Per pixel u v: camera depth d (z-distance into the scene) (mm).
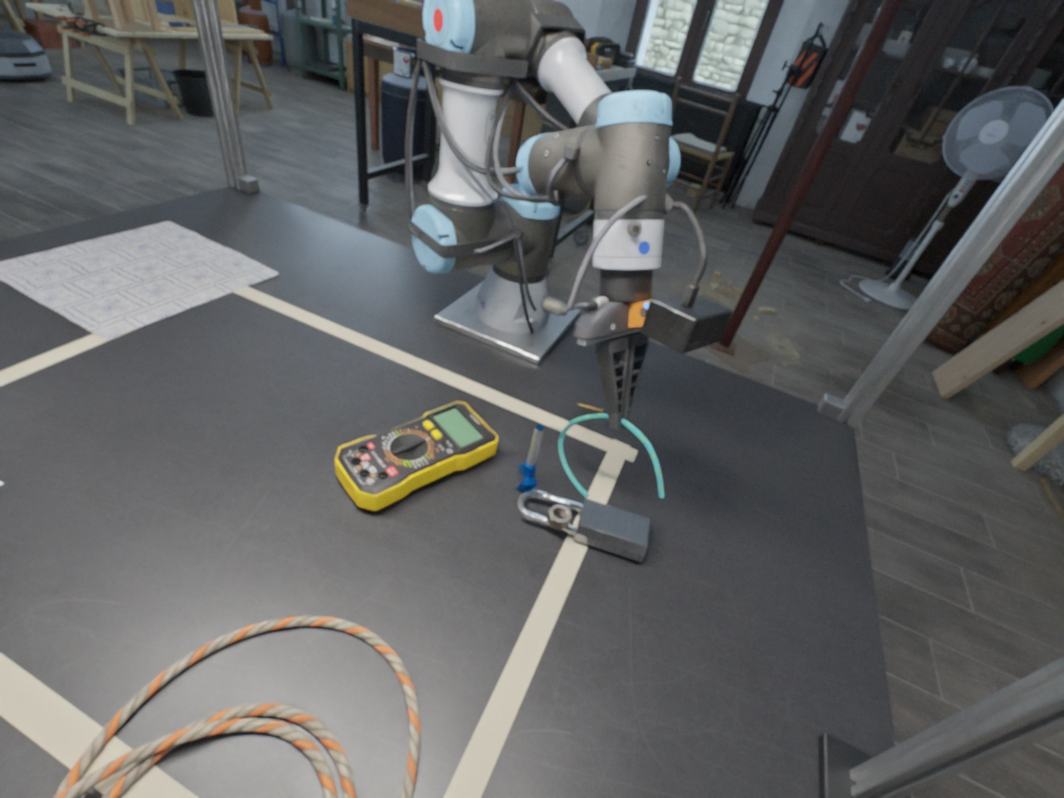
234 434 575
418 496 557
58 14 3064
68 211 2316
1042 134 572
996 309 2720
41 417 544
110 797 323
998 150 2784
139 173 2763
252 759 357
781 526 623
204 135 3402
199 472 528
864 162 3690
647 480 641
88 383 593
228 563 460
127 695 372
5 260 743
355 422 624
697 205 3983
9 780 326
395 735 383
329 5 5117
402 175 3382
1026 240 2554
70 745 344
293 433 592
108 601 418
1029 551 1762
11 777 327
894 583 1540
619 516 554
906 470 1989
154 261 811
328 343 735
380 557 493
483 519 549
